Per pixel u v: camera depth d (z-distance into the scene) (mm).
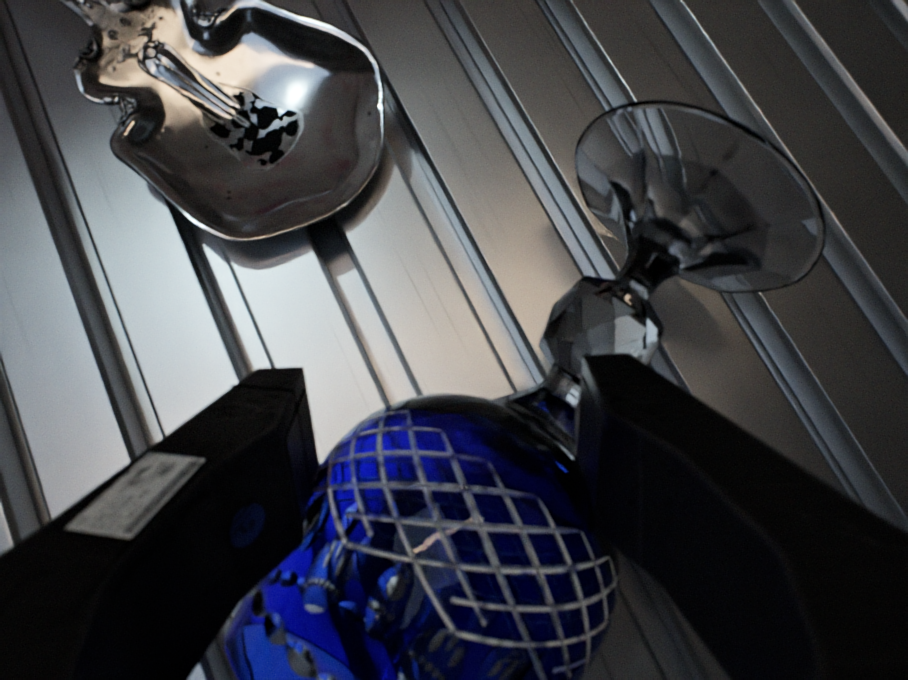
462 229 186
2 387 181
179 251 180
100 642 66
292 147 189
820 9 206
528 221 184
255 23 190
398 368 184
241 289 178
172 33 186
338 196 178
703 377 173
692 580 88
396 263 180
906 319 178
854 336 176
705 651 154
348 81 189
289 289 178
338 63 190
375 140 182
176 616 82
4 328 174
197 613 86
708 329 176
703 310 178
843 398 172
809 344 175
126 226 182
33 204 184
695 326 176
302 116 191
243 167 186
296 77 192
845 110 204
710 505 81
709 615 85
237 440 93
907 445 168
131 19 182
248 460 93
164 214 183
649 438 90
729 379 173
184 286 178
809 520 73
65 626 64
